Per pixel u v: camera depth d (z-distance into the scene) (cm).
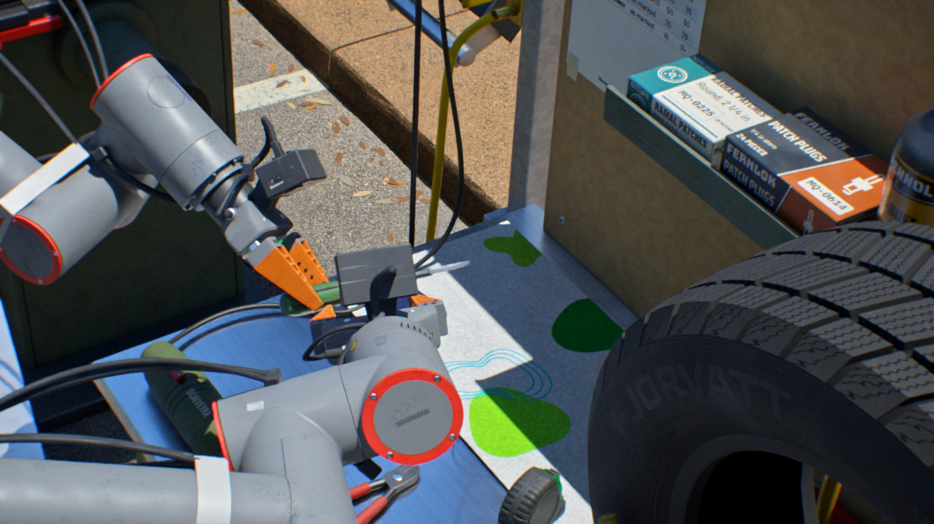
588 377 183.3
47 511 108.1
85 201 154.9
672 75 156.9
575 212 197.5
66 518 108.6
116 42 259.9
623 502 124.4
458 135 190.7
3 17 249.4
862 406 93.2
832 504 140.4
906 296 97.9
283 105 383.3
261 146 369.6
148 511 110.9
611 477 123.9
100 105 154.0
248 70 394.8
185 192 152.8
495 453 173.3
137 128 152.8
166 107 152.9
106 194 157.0
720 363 104.0
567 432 176.2
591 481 128.4
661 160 154.5
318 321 143.5
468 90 373.9
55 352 303.9
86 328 304.8
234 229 151.1
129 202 160.0
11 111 268.6
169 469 114.7
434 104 368.6
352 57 383.2
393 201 355.1
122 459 290.7
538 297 194.1
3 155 153.5
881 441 92.3
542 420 177.5
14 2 255.4
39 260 153.2
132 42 259.9
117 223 159.8
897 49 141.9
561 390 181.4
